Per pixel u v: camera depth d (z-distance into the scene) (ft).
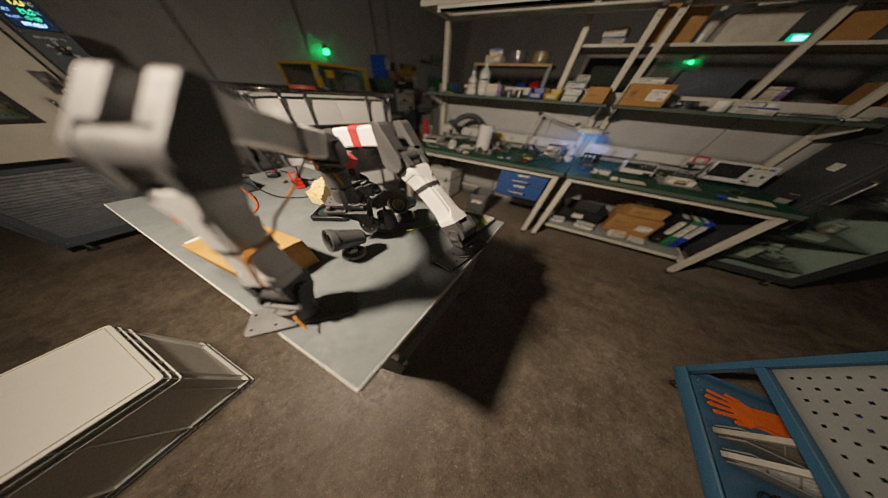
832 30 3.392
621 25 12.050
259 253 0.885
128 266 4.432
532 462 2.389
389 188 7.127
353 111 4.828
